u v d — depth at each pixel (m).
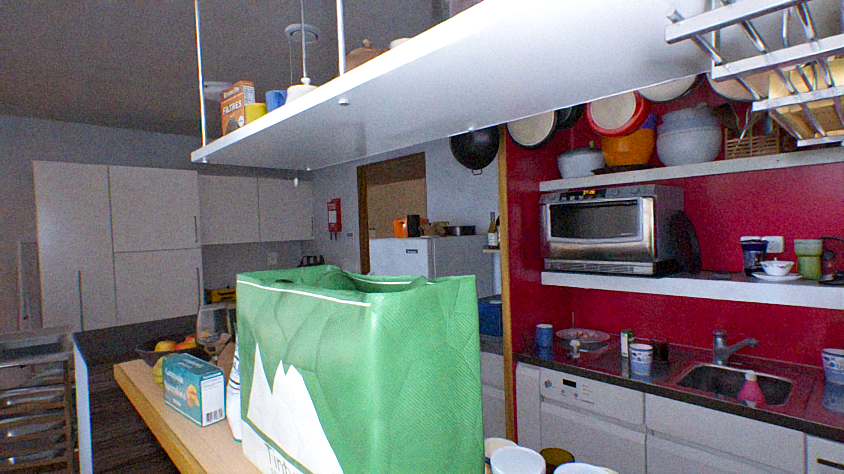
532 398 1.982
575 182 2.054
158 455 1.738
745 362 1.798
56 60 2.253
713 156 1.784
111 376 1.632
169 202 3.400
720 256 1.925
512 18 0.416
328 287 0.889
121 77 2.511
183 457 0.784
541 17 0.417
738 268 1.879
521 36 0.457
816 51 0.259
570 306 2.424
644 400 1.642
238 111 1.118
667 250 1.837
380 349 0.474
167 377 0.999
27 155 3.273
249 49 2.177
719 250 1.926
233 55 2.244
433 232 2.581
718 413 1.452
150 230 3.312
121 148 3.670
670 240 1.864
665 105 2.057
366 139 0.948
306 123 0.791
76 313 3.011
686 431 1.525
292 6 1.777
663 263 1.844
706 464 1.486
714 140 1.752
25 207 3.264
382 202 6.013
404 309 0.491
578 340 2.111
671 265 1.916
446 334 0.557
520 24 0.429
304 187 4.476
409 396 0.507
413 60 0.511
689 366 1.787
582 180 2.028
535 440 1.981
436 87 0.612
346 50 2.223
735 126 1.669
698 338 2.002
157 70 2.419
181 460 0.795
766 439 1.363
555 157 2.310
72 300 2.996
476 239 2.711
